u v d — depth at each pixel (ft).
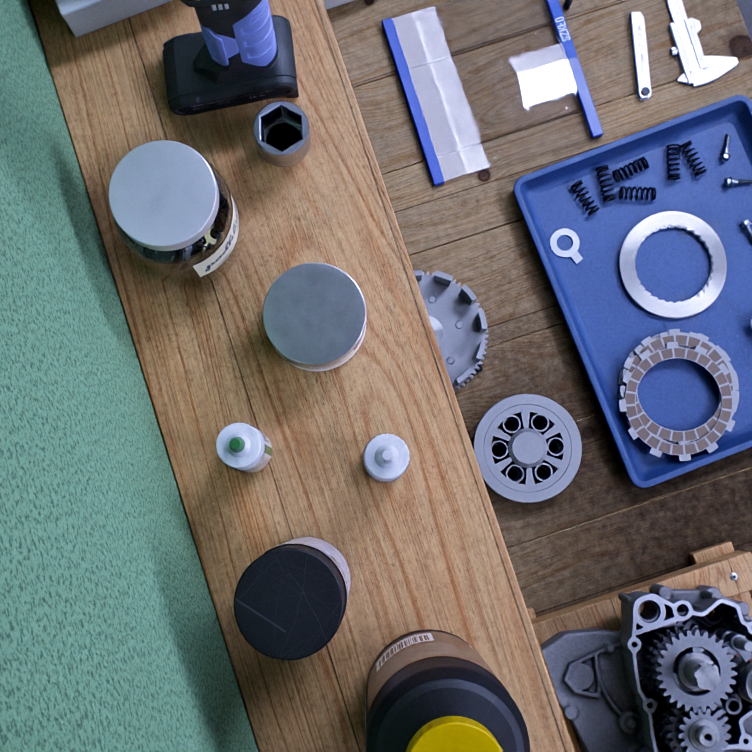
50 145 2.428
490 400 4.309
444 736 1.795
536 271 4.362
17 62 2.356
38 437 1.586
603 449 4.290
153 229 2.319
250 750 2.483
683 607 3.762
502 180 4.399
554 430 4.218
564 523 4.260
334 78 2.744
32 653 1.271
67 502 1.628
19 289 1.750
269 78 2.606
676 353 4.264
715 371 4.257
